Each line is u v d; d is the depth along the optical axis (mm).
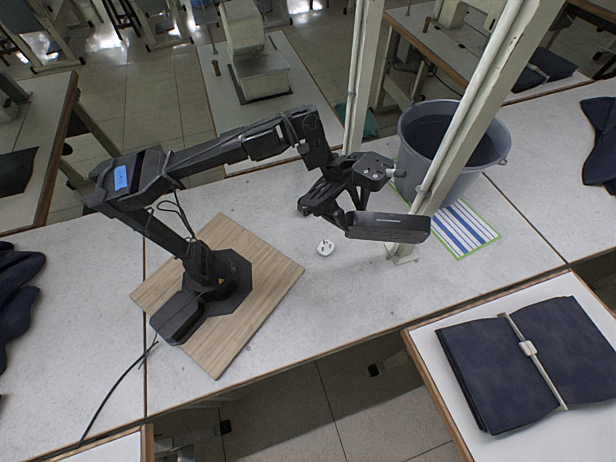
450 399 646
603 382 615
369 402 1282
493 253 840
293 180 1032
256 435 1232
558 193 951
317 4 3714
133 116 2537
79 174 2018
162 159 431
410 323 811
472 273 809
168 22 3387
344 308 769
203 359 699
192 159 417
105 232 940
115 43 3338
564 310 700
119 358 723
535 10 312
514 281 791
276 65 1231
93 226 955
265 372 692
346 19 3437
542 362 651
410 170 843
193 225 940
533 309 707
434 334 723
